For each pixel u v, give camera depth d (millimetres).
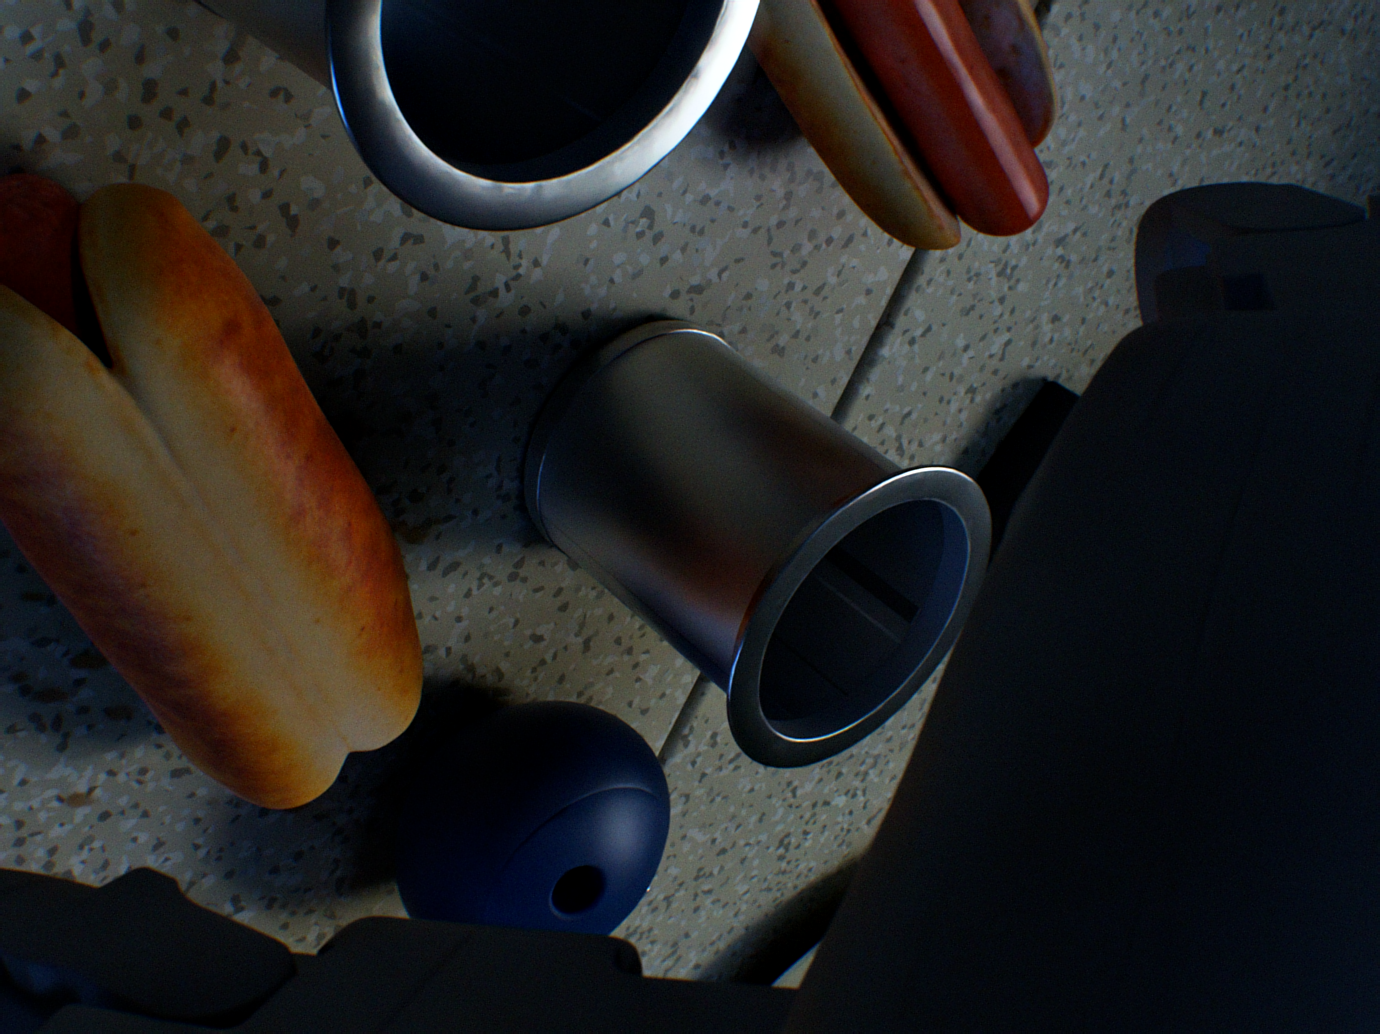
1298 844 77
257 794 291
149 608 249
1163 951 75
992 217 331
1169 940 76
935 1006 78
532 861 336
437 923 126
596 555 328
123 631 253
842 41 312
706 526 306
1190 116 428
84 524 237
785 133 340
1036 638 93
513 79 235
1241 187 195
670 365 329
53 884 139
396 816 369
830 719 328
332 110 272
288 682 272
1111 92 401
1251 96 442
